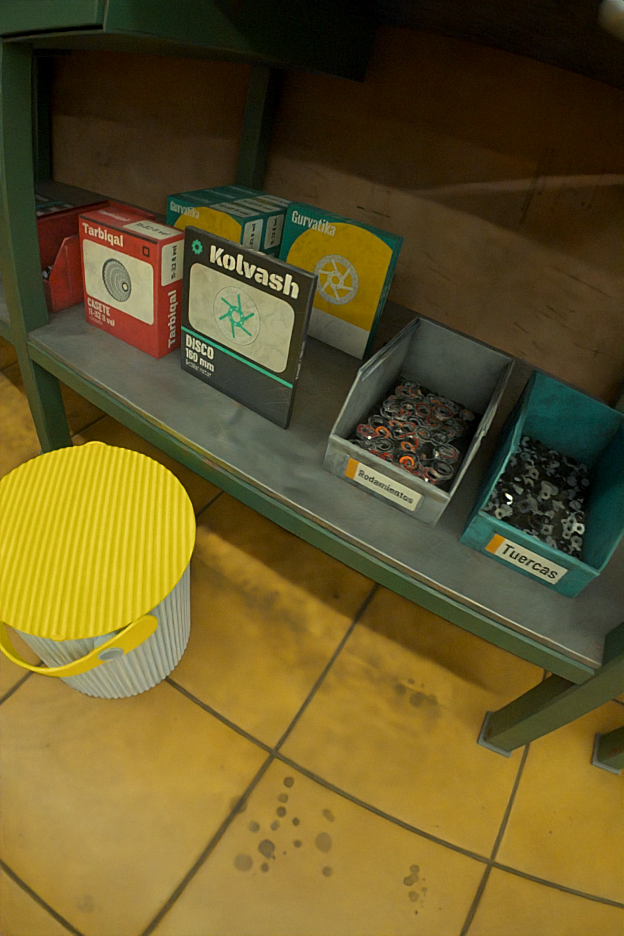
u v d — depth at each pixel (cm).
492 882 41.4
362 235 64.7
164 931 31.4
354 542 47.7
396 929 36.0
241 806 45.8
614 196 69.2
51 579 39.7
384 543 47.5
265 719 55.6
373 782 51.2
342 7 55.9
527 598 45.2
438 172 82.3
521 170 74.9
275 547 78.7
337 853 43.1
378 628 70.5
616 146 64.8
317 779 50.6
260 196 79.3
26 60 40.4
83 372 58.3
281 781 49.3
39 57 102.7
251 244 71.3
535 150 71.9
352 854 43.2
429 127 78.5
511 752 56.1
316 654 64.9
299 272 45.8
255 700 57.4
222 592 69.6
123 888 34.2
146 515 48.7
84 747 46.1
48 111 116.8
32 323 62.2
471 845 45.5
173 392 59.1
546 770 54.8
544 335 88.3
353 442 54.6
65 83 111.4
